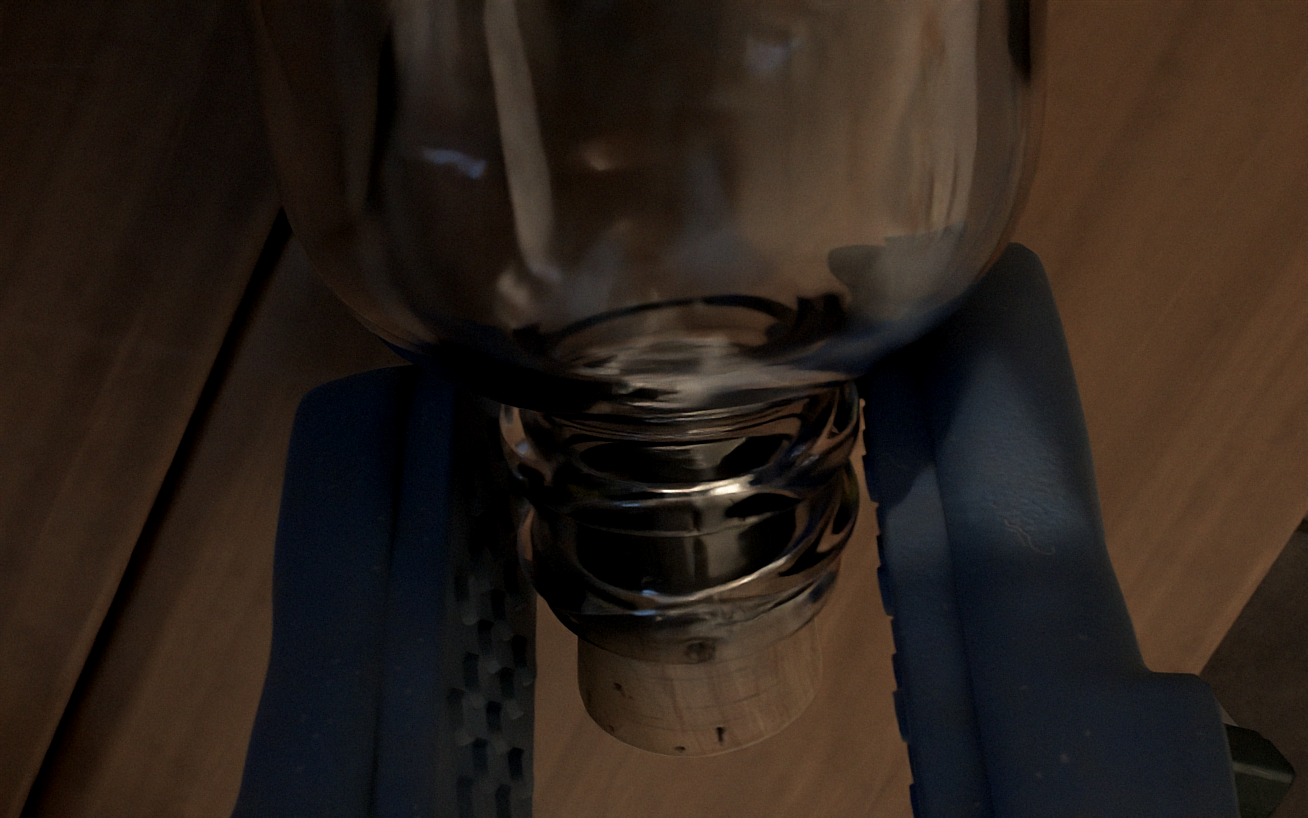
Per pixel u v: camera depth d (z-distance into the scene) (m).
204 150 0.131
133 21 0.126
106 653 0.150
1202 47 0.149
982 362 0.119
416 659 0.114
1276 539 0.177
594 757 0.166
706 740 0.129
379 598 0.118
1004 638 0.105
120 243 0.133
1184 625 0.179
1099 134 0.151
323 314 0.139
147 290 0.135
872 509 0.162
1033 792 0.098
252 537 0.146
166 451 0.141
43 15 0.124
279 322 0.139
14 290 0.132
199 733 0.154
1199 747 0.098
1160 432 0.167
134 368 0.137
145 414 0.139
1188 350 0.163
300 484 0.126
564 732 0.164
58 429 0.138
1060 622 0.105
